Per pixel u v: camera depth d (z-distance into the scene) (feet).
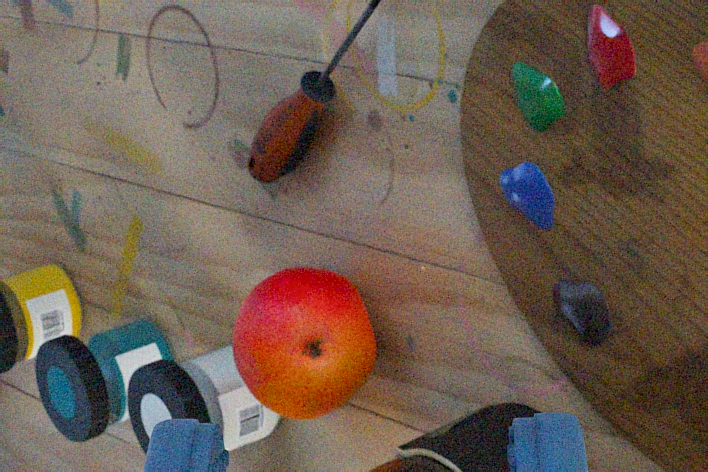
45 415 3.939
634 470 2.493
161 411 3.056
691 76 2.206
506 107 2.488
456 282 2.695
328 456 3.090
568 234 2.457
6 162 3.767
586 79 2.352
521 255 2.545
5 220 3.842
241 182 3.079
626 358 2.430
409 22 2.623
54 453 3.956
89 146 3.465
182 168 3.217
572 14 2.340
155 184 3.306
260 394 2.776
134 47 3.240
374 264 2.844
